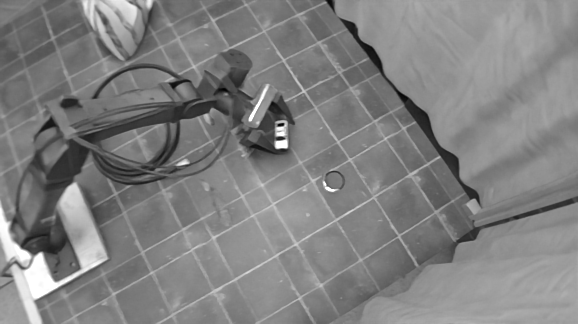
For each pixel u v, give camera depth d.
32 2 2.034
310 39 1.017
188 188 0.902
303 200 0.894
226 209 0.888
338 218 0.882
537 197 0.620
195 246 0.863
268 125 0.947
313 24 1.031
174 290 0.835
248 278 0.844
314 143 0.933
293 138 0.937
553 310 0.313
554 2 0.462
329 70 0.990
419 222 0.879
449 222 0.878
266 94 0.752
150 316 0.819
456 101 0.795
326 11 1.044
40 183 0.608
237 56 0.743
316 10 1.045
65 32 1.031
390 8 0.842
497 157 0.736
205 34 1.023
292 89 0.975
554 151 0.606
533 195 0.627
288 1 1.054
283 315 0.821
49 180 0.602
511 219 1.059
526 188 0.697
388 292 1.592
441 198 0.895
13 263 0.821
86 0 0.877
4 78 0.991
